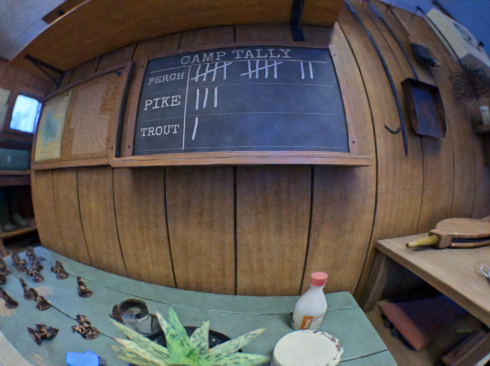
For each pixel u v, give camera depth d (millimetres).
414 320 154
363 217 307
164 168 351
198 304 294
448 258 150
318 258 319
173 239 350
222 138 322
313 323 196
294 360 109
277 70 307
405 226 294
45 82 1138
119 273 374
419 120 258
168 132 334
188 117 329
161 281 359
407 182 292
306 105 304
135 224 360
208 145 326
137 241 361
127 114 356
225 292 342
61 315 159
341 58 299
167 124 334
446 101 262
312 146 305
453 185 274
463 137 259
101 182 369
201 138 327
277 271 329
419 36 251
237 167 332
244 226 333
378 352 109
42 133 388
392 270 271
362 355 114
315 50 295
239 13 275
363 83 301
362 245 308
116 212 365
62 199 390
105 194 368
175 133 332
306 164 265
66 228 392
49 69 330
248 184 330
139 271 365
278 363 109
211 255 342
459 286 82
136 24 271
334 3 199
